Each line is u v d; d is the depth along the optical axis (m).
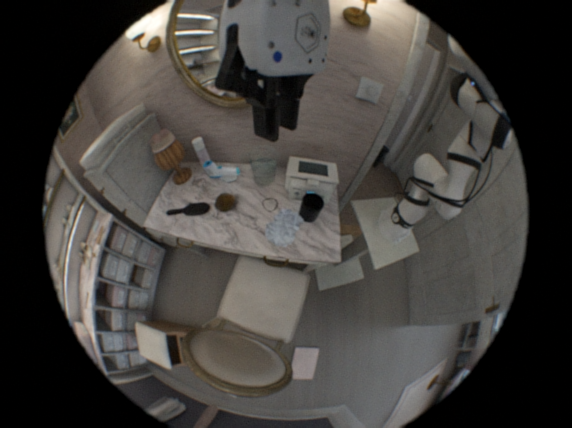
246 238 0.521
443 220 0.777
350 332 0.915
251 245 0.509
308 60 0.076
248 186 0.641
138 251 0.797
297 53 0.064
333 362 0.771
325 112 0.458
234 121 0.524
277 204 0.598
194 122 0.514
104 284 0.424
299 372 0.703
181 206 0.568
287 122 0.151
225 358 0.276
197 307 0.948
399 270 1.196
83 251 0.299
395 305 1.012
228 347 0.344
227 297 0.651
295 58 0.067
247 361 0.299
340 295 1.089
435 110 0.862
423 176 0.344
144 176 0.484
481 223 0.367
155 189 0.579
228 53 0.052
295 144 0.609
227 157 0.707
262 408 0.457
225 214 0.564
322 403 0.501
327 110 0.449
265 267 0.750
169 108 0.425
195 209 0.541
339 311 1.018
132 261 0.692
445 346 0.532
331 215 0.591
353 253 0.880
